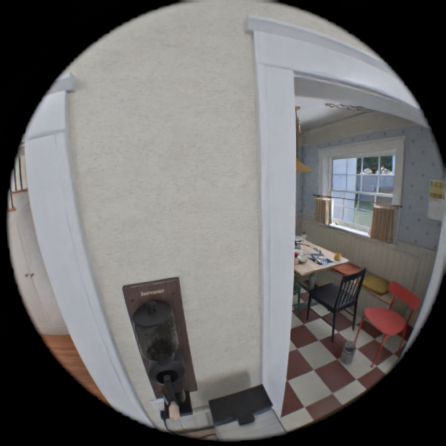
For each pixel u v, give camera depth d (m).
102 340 0.480
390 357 1.676
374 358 1.735
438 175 1.644
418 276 1.969
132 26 0.373
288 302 0.636
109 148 0.423
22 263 1.953
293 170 0.545
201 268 0.544
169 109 0.443
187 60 0.429
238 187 0.529
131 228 0.471
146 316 0.434
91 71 0.374
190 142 0.471
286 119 0.509
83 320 0.459
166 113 0.443
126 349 0.528
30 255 1.978
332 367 1.748
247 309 0.617
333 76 0.519
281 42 0.461
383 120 2.192
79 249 0.423
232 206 0.534
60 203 0.397
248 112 0.496
